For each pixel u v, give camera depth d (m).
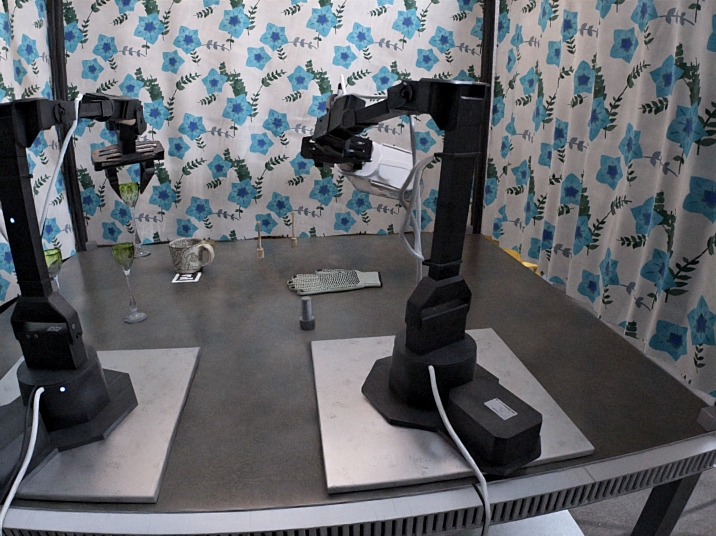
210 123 1.364
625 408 0.651
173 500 0.490
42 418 0.530
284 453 0.576
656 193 0.771
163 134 1.362
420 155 1.505
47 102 0.490
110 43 1.227
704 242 0.684
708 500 1.261
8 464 0.455
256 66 1.330
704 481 1.342
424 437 0.591
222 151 1.391
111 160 0.835
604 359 0.789
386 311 0.986
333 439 0.587
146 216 1.432
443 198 0.567
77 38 1.201
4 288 0.988
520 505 0.512
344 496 0.510
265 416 0.648
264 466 0.552
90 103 0.637
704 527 1.164
